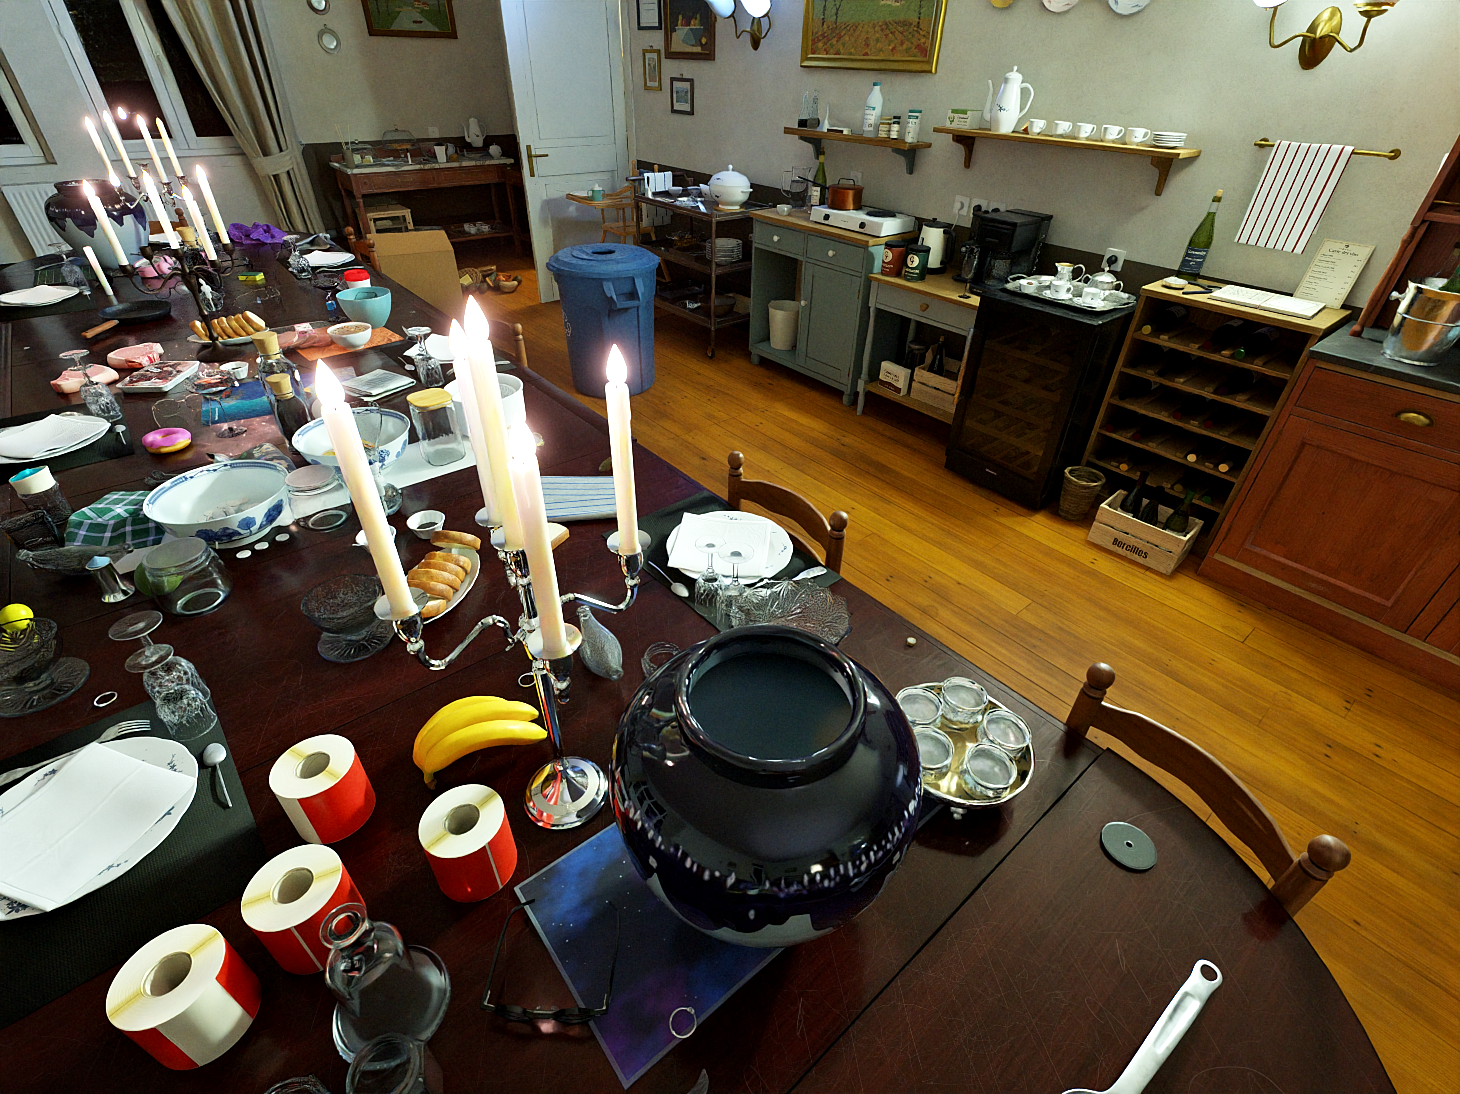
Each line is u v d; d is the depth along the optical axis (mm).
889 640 1278
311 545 1478
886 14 3341
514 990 791
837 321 3773
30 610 1252
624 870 906
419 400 1685
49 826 920
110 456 1765
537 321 5053
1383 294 2310
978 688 1070
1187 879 916
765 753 962
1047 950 839
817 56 3707
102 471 1708
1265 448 2391
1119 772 1052
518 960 817
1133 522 2737
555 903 869
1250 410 2762
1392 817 1860
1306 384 2257
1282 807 1877
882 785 673
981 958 830
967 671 1218
